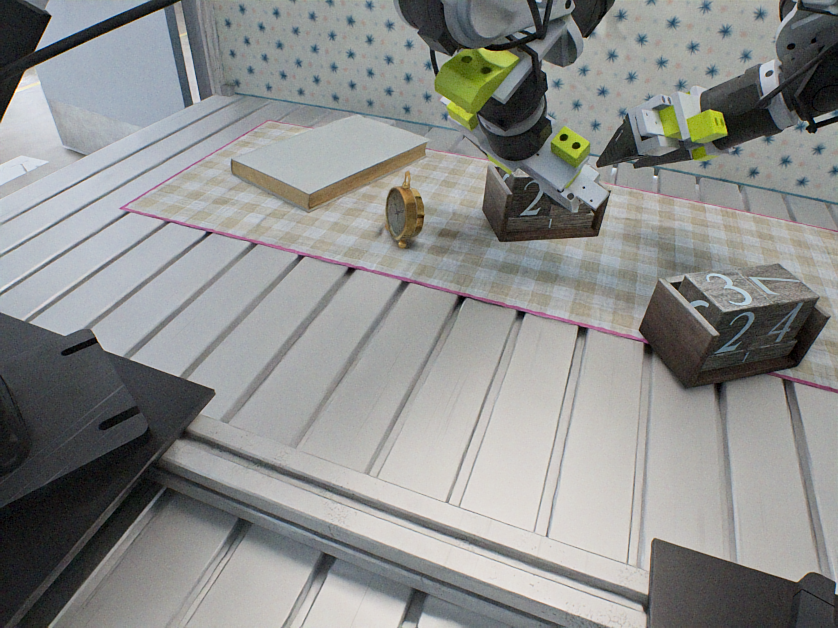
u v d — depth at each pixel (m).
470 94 0.379
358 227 0.636
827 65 0.391
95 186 0.696
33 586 0.264
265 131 0.855
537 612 0.283
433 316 0.517
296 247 0.598
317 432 0.406
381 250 0.600
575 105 0.798
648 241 0.639
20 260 0.562
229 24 0.915
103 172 0.729
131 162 0.755
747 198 0.747
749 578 0.283
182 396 0.368
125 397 0.352
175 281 0.544
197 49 1.946
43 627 0.290
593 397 0.444
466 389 0.446
